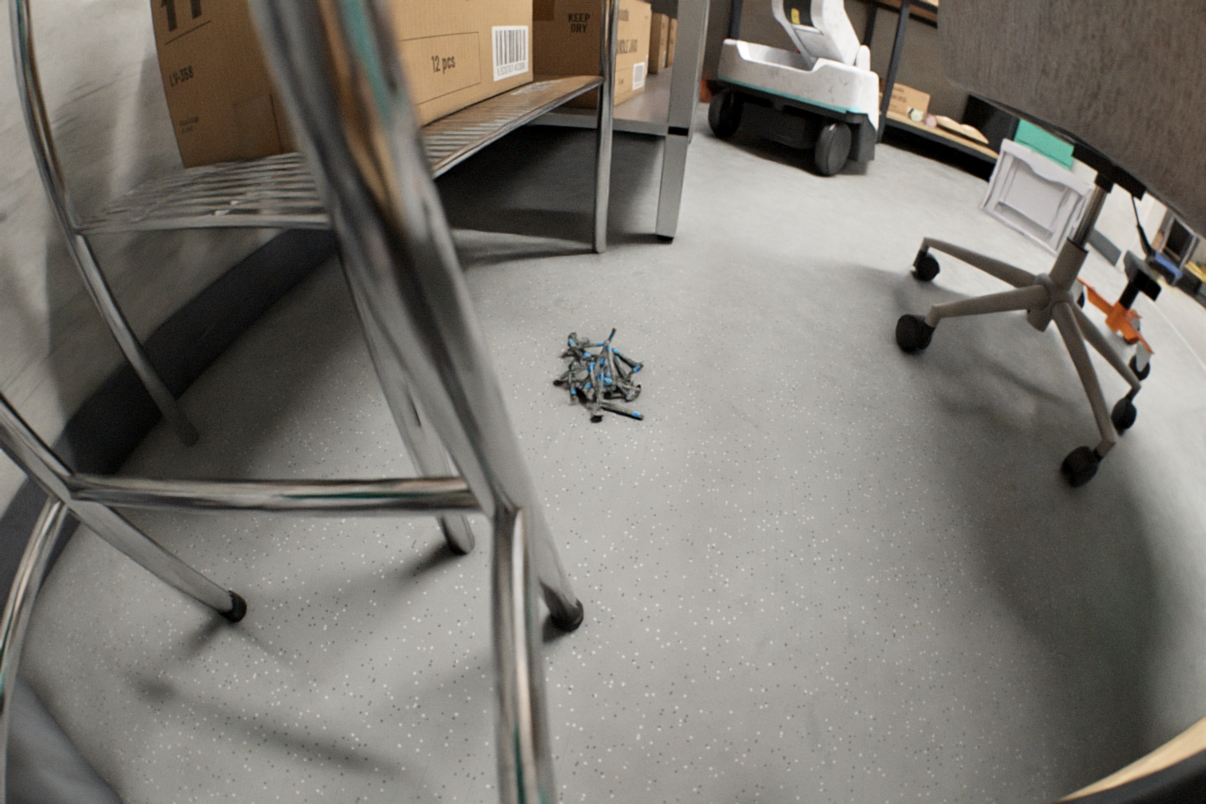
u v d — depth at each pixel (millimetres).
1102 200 388
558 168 1148
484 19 349
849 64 1264
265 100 254
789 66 1389
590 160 1213
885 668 295
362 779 229
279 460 435
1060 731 202
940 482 438
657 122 684
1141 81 163
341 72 50
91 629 245
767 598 352
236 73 239
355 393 515
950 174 1800
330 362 555
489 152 1273
